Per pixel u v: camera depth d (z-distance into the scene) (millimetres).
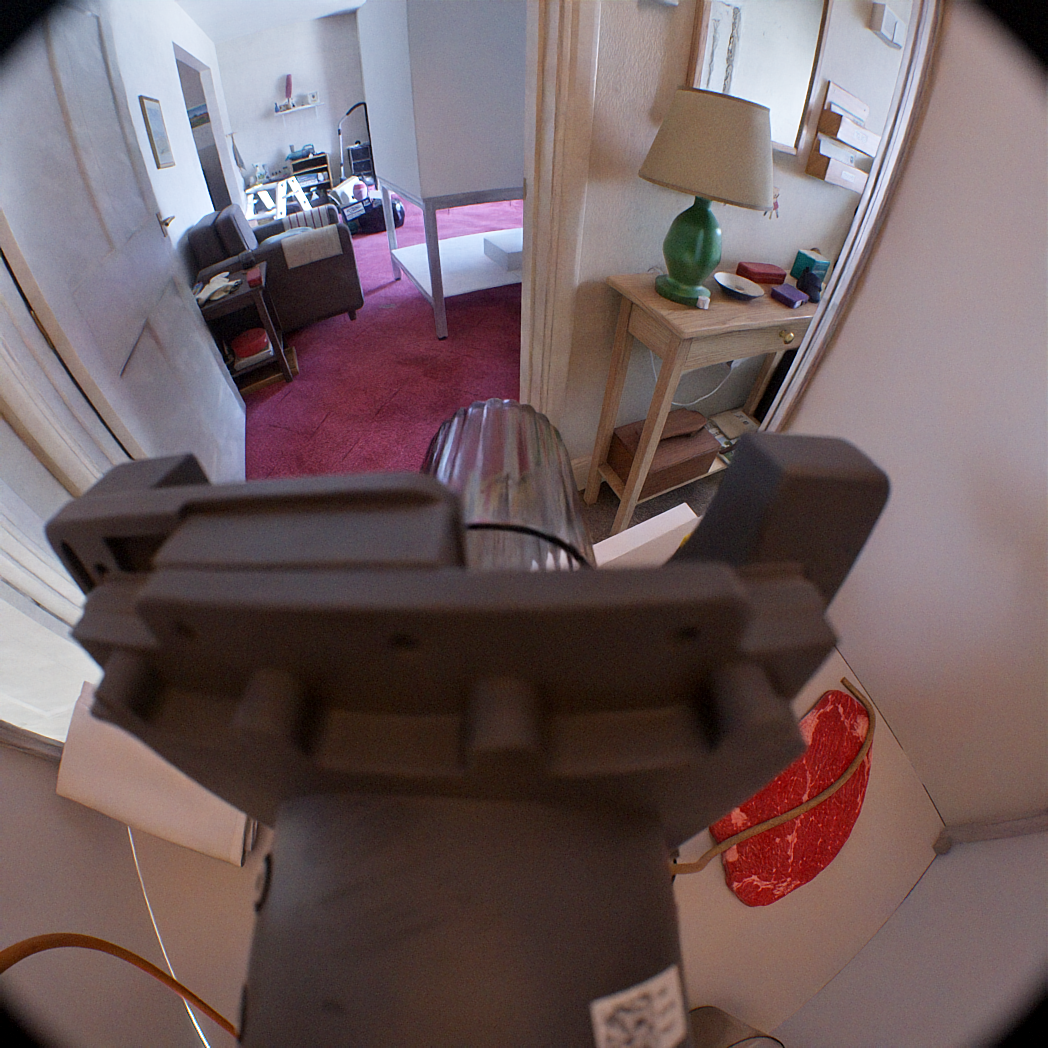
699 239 666
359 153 3869
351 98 3391
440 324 2022
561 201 684
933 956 150
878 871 290
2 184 217
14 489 442
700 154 499
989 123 88
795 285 950
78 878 190
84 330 559
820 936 260
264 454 1634
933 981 123
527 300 923
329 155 3733
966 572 268
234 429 1556
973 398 219
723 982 249
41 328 443
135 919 223
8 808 156
